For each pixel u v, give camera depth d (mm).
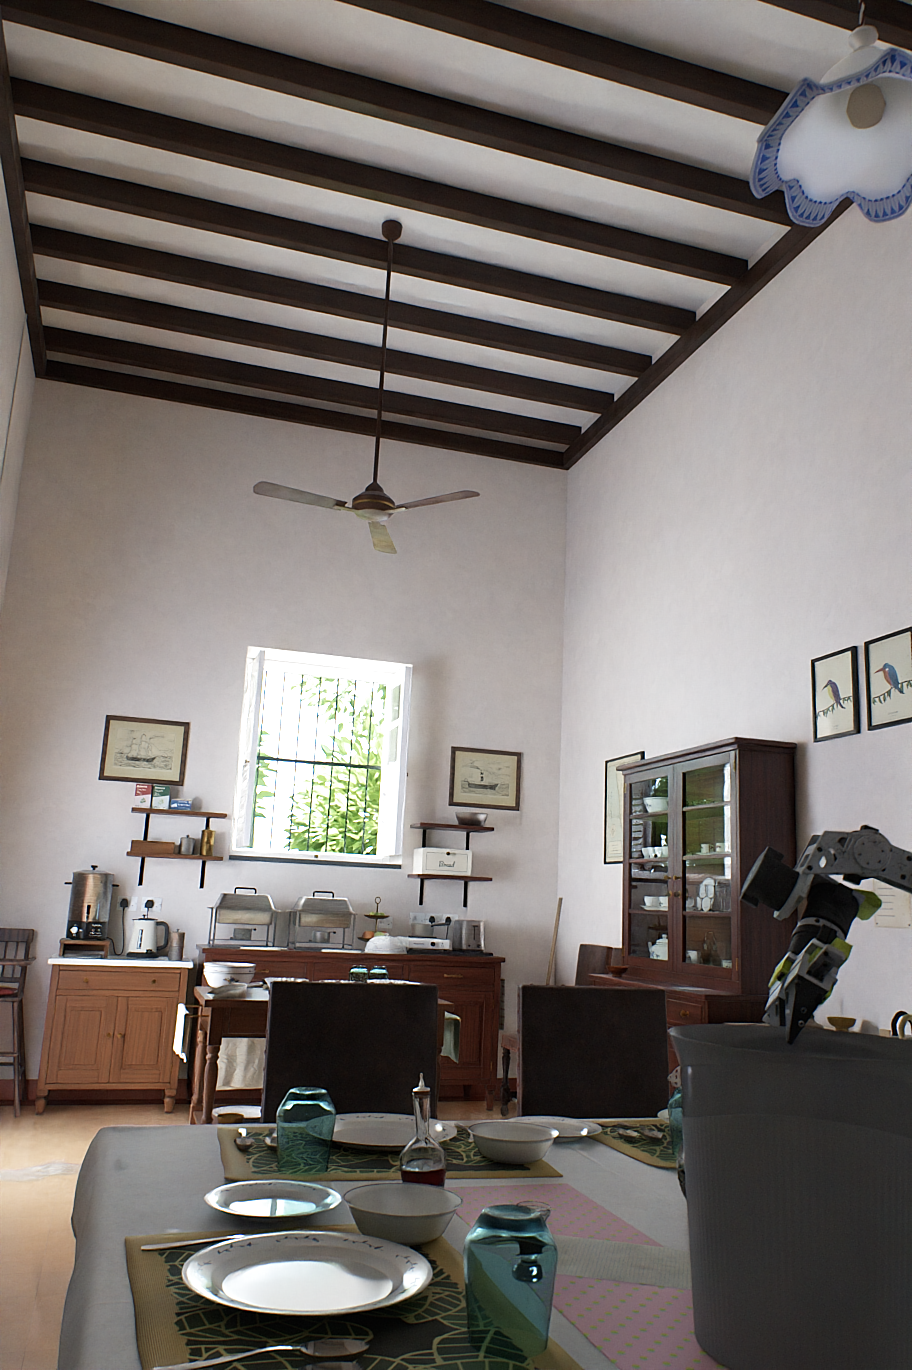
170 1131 1860
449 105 4626
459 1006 6334
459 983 6358
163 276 5838
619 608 6740
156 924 6213
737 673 5321
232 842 6926
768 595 5130
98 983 5795
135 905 6364
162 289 6199
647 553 6442
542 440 7660
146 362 6801
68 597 6603
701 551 5807
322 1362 935
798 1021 1203
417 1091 1565
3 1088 5965
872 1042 1177
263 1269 1168
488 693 7330
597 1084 2644
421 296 6150
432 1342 1006
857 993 4215
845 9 3940
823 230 5009
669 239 5530
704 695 5609
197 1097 4686
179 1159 1667
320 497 5025
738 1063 1003
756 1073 990
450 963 6365
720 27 4201
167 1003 5882
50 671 6486
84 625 6600
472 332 6320
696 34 4239
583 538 7435
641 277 5871
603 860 6566
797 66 4375
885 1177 952
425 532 7422
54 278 6137
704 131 4760
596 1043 2674
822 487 4805
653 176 4892
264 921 6212
